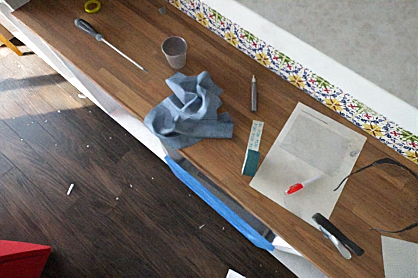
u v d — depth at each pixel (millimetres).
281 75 817
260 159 732
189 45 869
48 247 1460
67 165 1677
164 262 1477
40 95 1854
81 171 1662
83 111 1807
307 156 733
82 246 1511
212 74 830
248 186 706
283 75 811
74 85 1778
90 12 918
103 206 1586
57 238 1527
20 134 1754
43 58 1844
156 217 1560
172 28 894
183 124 751
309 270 1368
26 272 1318
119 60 852
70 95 1852
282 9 170
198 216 1558
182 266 1469
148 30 892
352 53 158
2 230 1550
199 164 728
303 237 661
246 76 826
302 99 795
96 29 896
